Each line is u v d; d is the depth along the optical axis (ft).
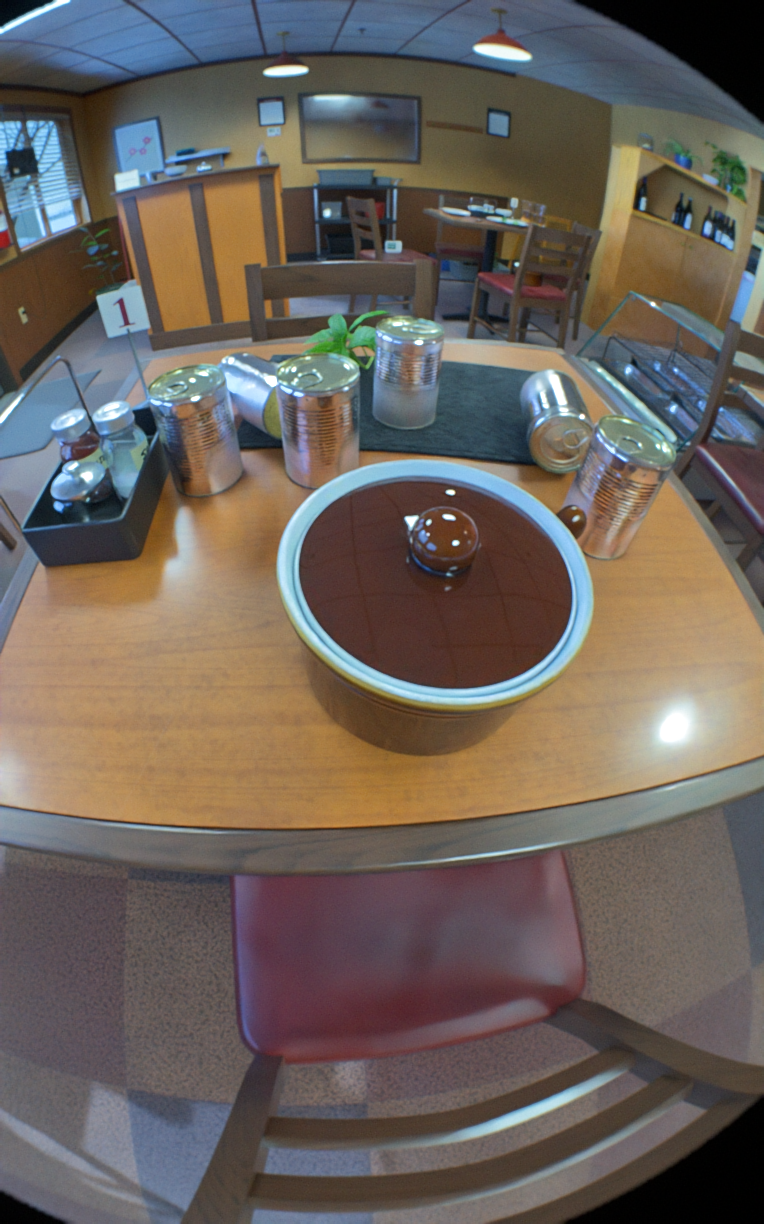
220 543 1.297
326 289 2.662
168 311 7.825
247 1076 0.966
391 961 1.356
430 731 0.746
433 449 1.515
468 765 0.884
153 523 1.370
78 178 8.871
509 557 0.779
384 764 0.898
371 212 6.432
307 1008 1.259
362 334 1.682
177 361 2.162
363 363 1.972
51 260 8.602
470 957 1.335
